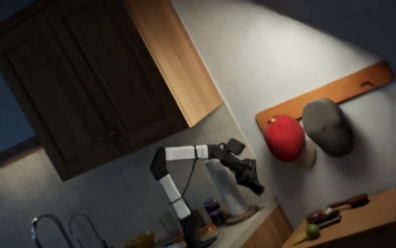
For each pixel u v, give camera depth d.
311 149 3.940
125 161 4.464
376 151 3.823
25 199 4.885
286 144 3.853
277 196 4.139
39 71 4.075
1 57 4.146
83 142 4.112
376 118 3.766
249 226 3.904
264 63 3.912
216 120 4.126
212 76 4.059
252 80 3.971
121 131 3.985
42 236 4.931
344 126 3.731
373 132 3.796
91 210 4.692
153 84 3.811
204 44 4.015
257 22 3.854
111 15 3.787
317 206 4.060
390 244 3.515
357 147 3.857
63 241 4.871
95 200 4.653
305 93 3.854
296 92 3.893
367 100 3.755
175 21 3.972
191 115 3.839
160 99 3.823
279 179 4.099
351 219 3.717
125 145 4.004
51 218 4.716
